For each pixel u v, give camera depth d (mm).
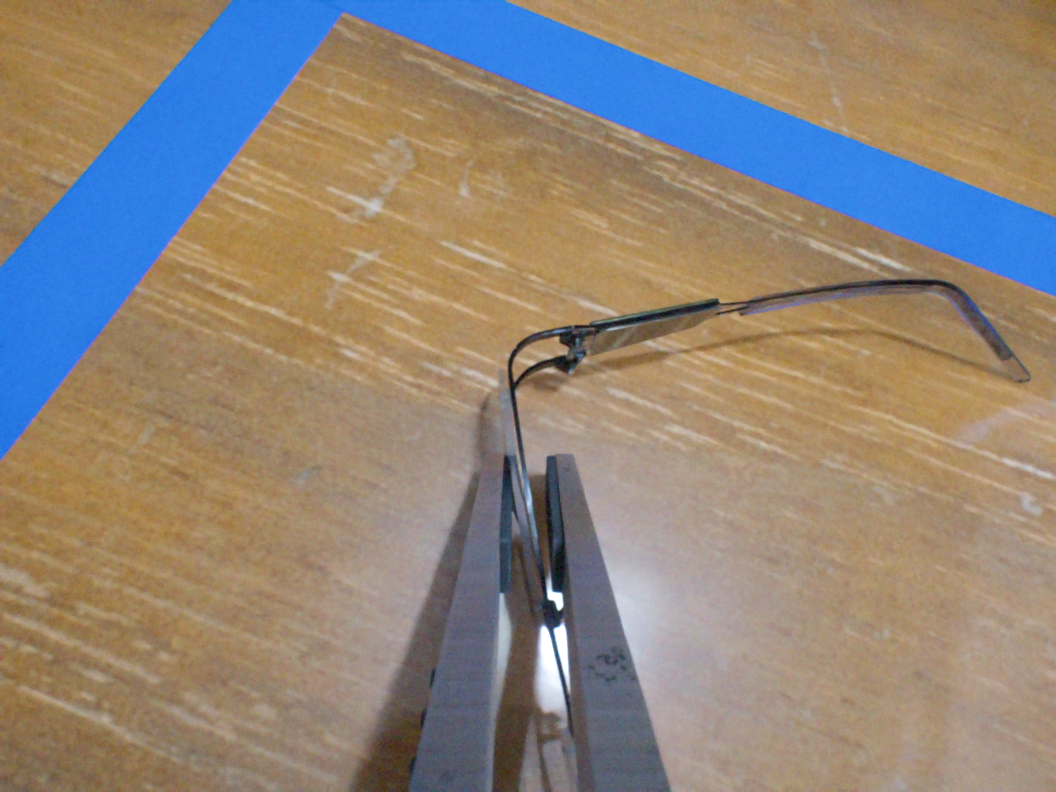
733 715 144
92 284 162
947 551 164
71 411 151
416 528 150
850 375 179
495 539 111
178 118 183
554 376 168
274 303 166
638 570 153
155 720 131
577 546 109
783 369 177
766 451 168
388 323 168
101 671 133
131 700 132
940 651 155
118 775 127
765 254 190
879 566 160
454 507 153
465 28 208
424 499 153
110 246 167
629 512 158
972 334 188
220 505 147
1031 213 207
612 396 168
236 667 136
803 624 153
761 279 187
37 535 141
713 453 166
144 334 160
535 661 143
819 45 224
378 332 167
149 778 128
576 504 122
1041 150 218
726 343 178
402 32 204
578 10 217
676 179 196
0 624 134
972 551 165
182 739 131
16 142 174
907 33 231
